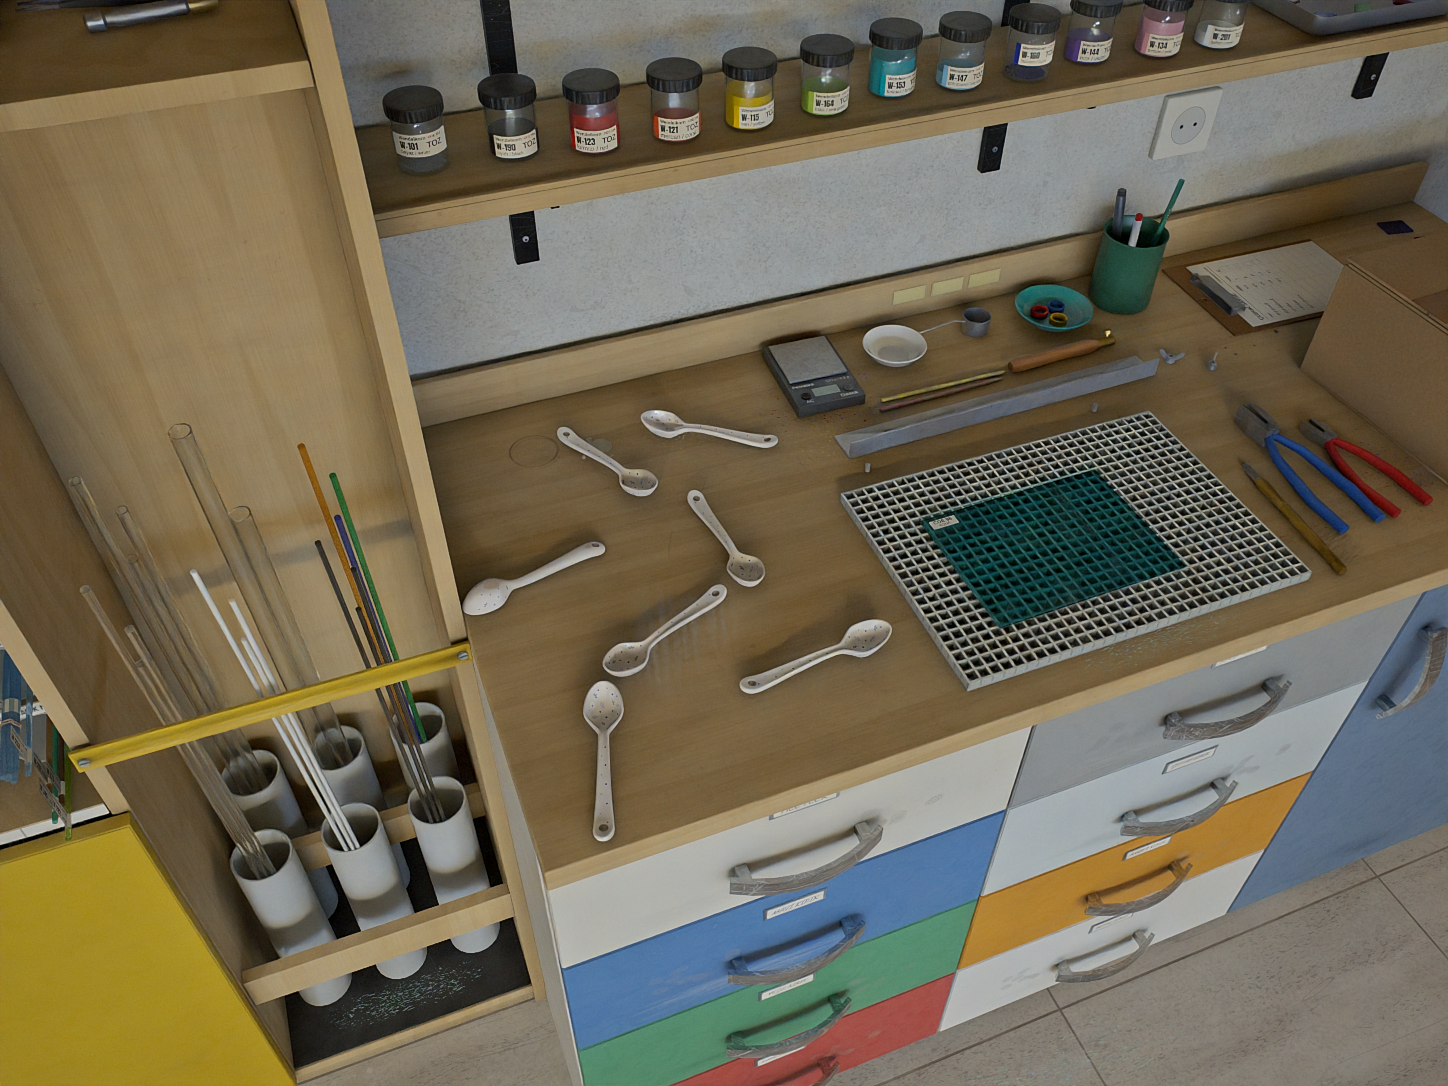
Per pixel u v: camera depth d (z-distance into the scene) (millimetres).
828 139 1143
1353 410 1430
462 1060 1766
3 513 1040
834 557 1250
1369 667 1407
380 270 904
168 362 1223
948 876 1357
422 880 1859
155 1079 1499
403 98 1053
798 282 1489
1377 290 1351
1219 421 1415
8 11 842
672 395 1440
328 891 1789
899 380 1465
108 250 1126
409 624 1599
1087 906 1547
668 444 1376
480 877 1669
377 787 1682
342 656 1592
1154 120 1529
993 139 1437
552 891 1060
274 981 1496
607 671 1115
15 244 1091
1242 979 1865
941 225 1514
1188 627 1186
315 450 1360
